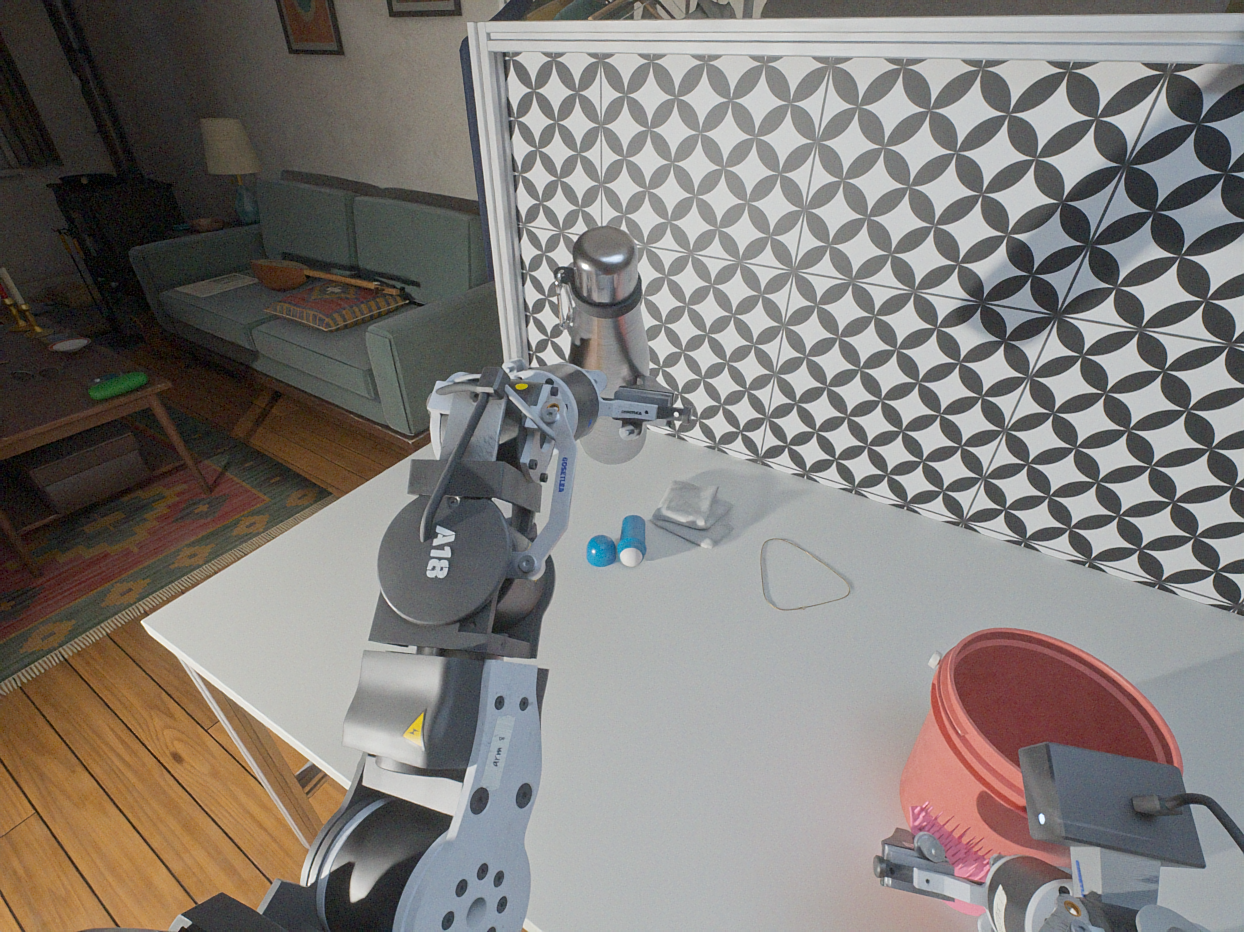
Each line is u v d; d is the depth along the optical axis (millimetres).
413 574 259
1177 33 592
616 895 546
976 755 478
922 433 952
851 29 714
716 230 960
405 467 1110
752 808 613
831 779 639
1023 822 471
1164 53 597
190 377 2954
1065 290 765
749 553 933
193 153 3609
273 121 3058
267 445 2454
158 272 2719
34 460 1754
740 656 770
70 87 3656
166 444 2438
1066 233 736
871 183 817
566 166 1040
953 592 872
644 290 1083
